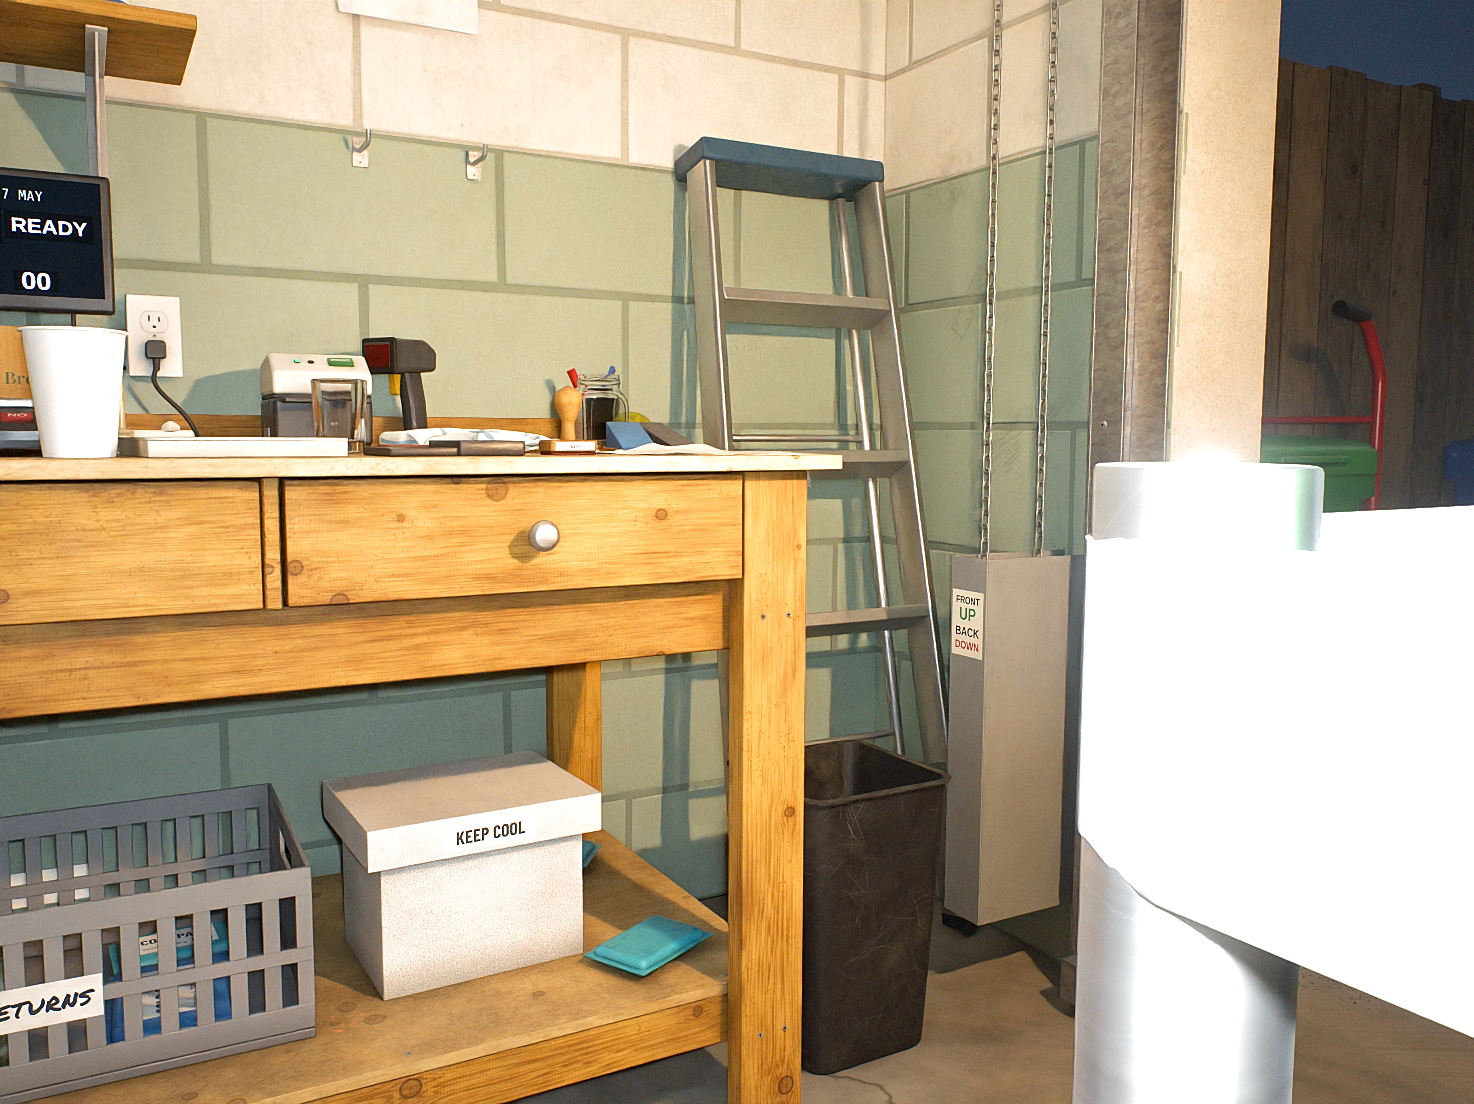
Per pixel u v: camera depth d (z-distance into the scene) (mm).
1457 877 100
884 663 2177
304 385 1600
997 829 1786
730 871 1447
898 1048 1678
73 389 1048
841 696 2355
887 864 1621
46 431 1054
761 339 2195
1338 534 167
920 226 2204
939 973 1932
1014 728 1785
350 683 1212
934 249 2171
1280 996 131
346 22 1794
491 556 1230
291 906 1437
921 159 2191
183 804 1571
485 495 1221
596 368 2041
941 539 2189
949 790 1829
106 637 1099
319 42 1778
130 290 1684
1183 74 1673
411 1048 1307
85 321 1660
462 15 1867
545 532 1223
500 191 1934
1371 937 106
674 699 2172
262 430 1726
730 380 2171
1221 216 1729
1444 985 101
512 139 1934
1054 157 1777
